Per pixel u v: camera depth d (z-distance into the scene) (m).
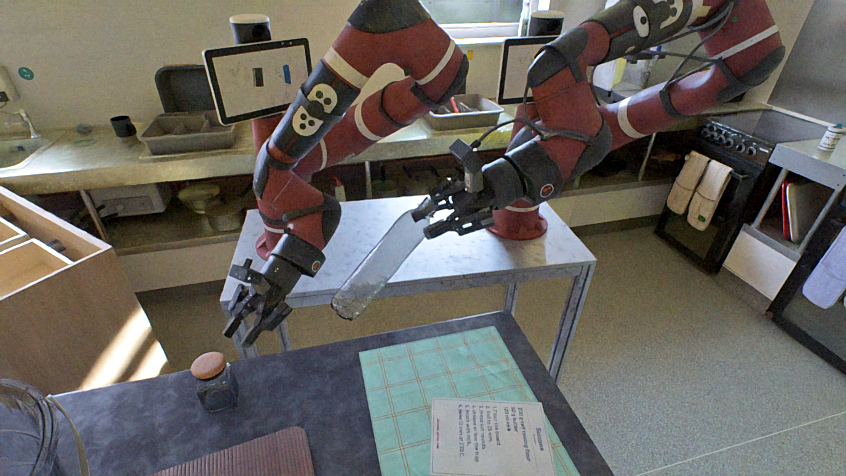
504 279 1.175
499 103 1.082
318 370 0.862
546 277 1.199
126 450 0.720
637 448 1.750
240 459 0.704
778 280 2.323
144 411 0.782
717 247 2.591
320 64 0.756
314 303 1.103
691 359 2.141
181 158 1.989
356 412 0.783
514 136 1.184
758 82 0.779
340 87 0.757
